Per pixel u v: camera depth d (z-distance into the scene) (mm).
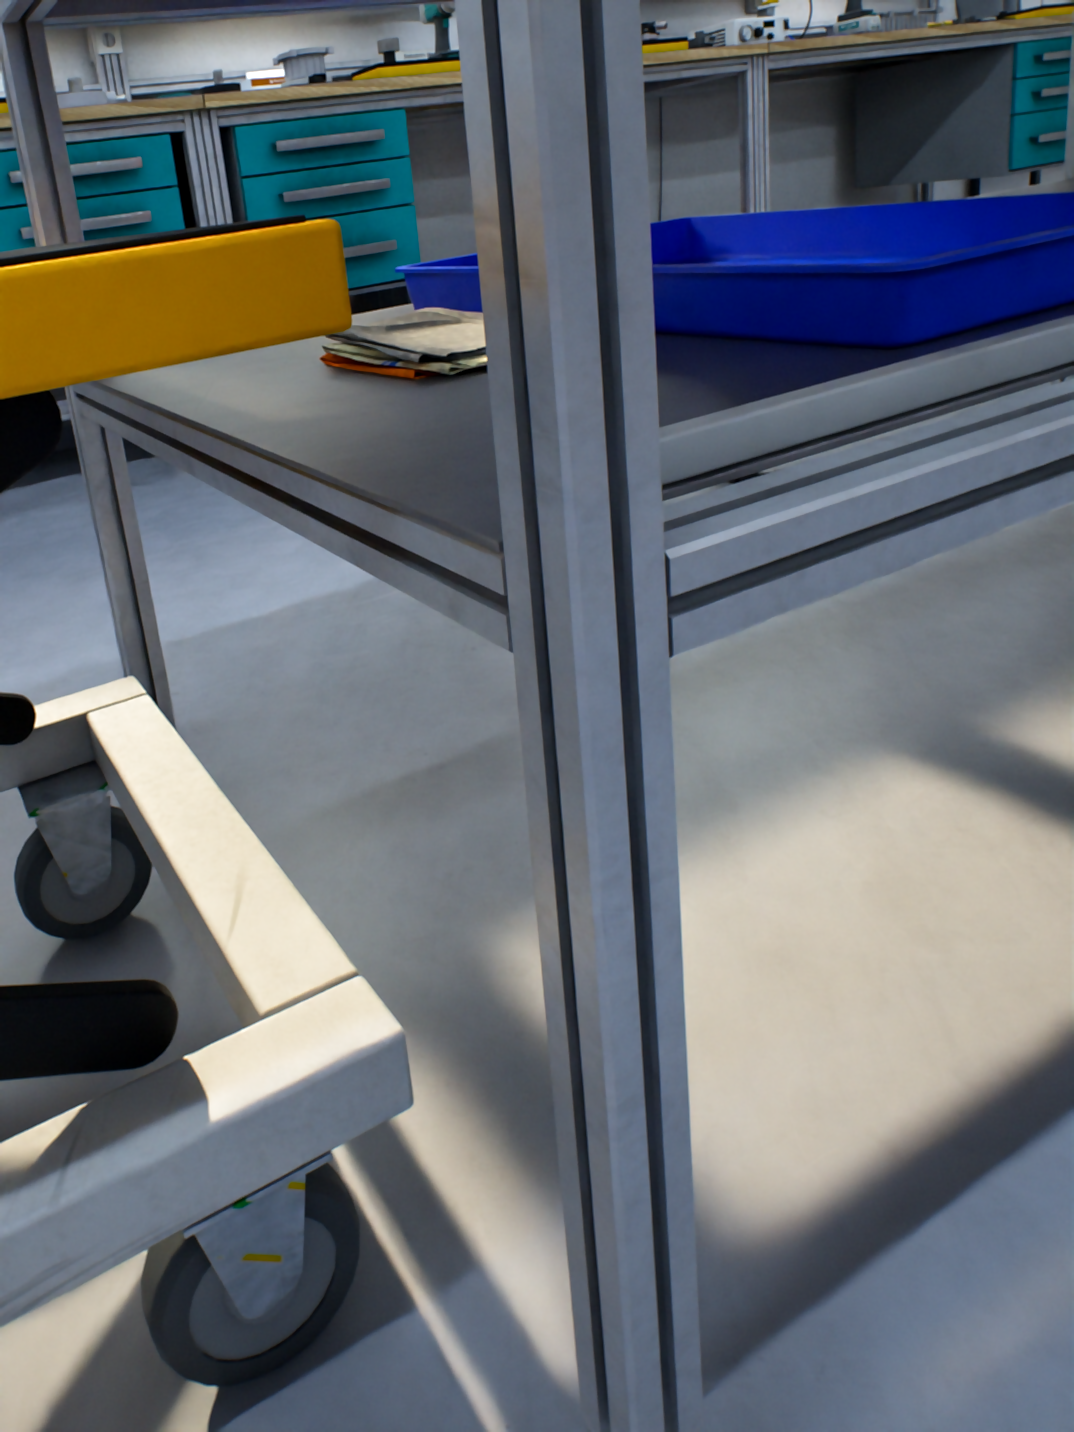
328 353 804
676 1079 394
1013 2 4373
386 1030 520
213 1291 544
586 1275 433
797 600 371
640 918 381
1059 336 482
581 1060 393
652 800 359
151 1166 468
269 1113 491
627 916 365
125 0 956
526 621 355
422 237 3546
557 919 384
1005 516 415
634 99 299
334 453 520
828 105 4226
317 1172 568
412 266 1035
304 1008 542
